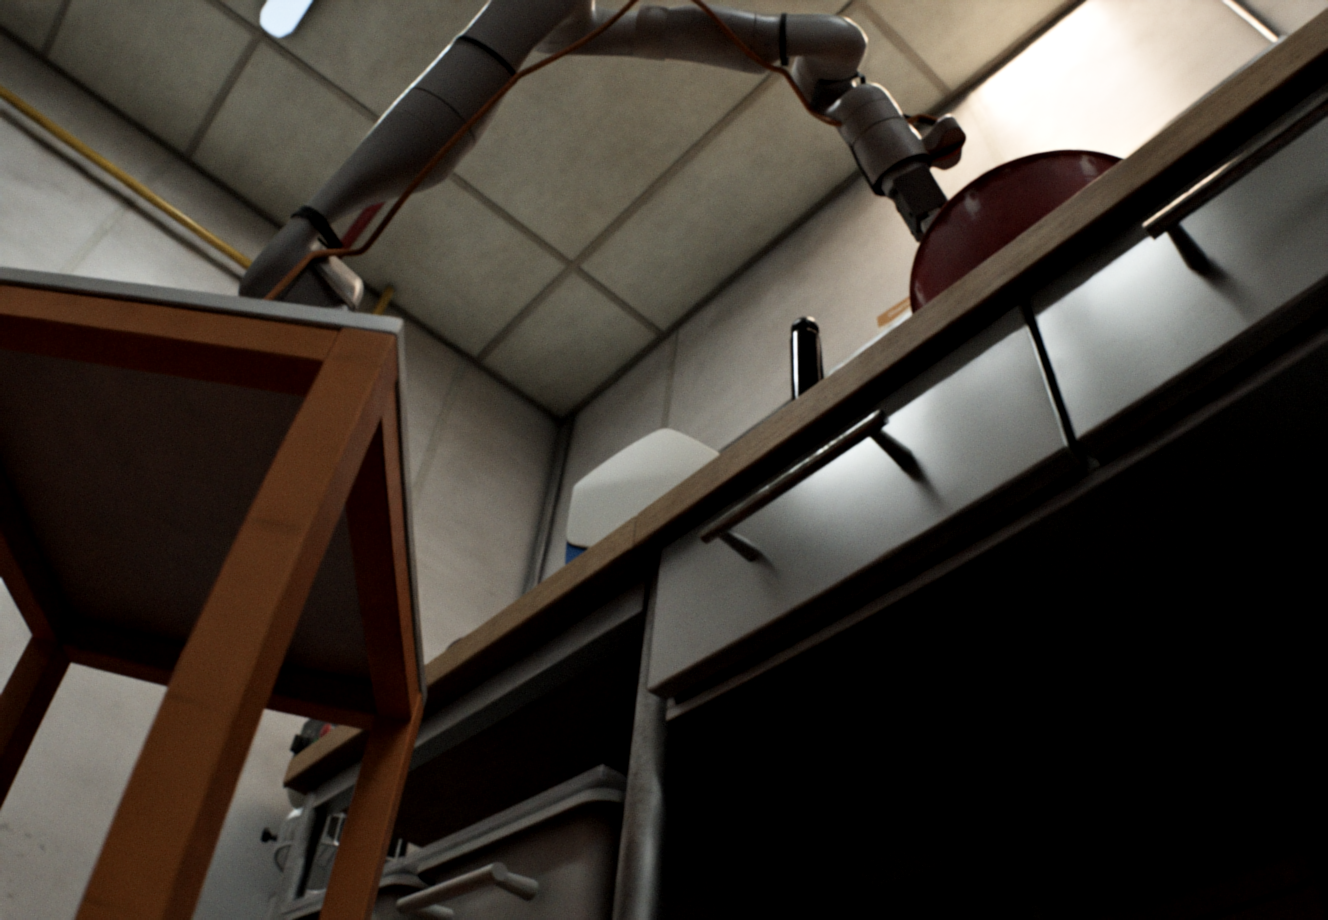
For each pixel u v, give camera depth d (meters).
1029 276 0.667
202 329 0.540
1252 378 0.504
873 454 0.717
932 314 0.727
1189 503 0.566
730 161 2.815
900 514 0.655
